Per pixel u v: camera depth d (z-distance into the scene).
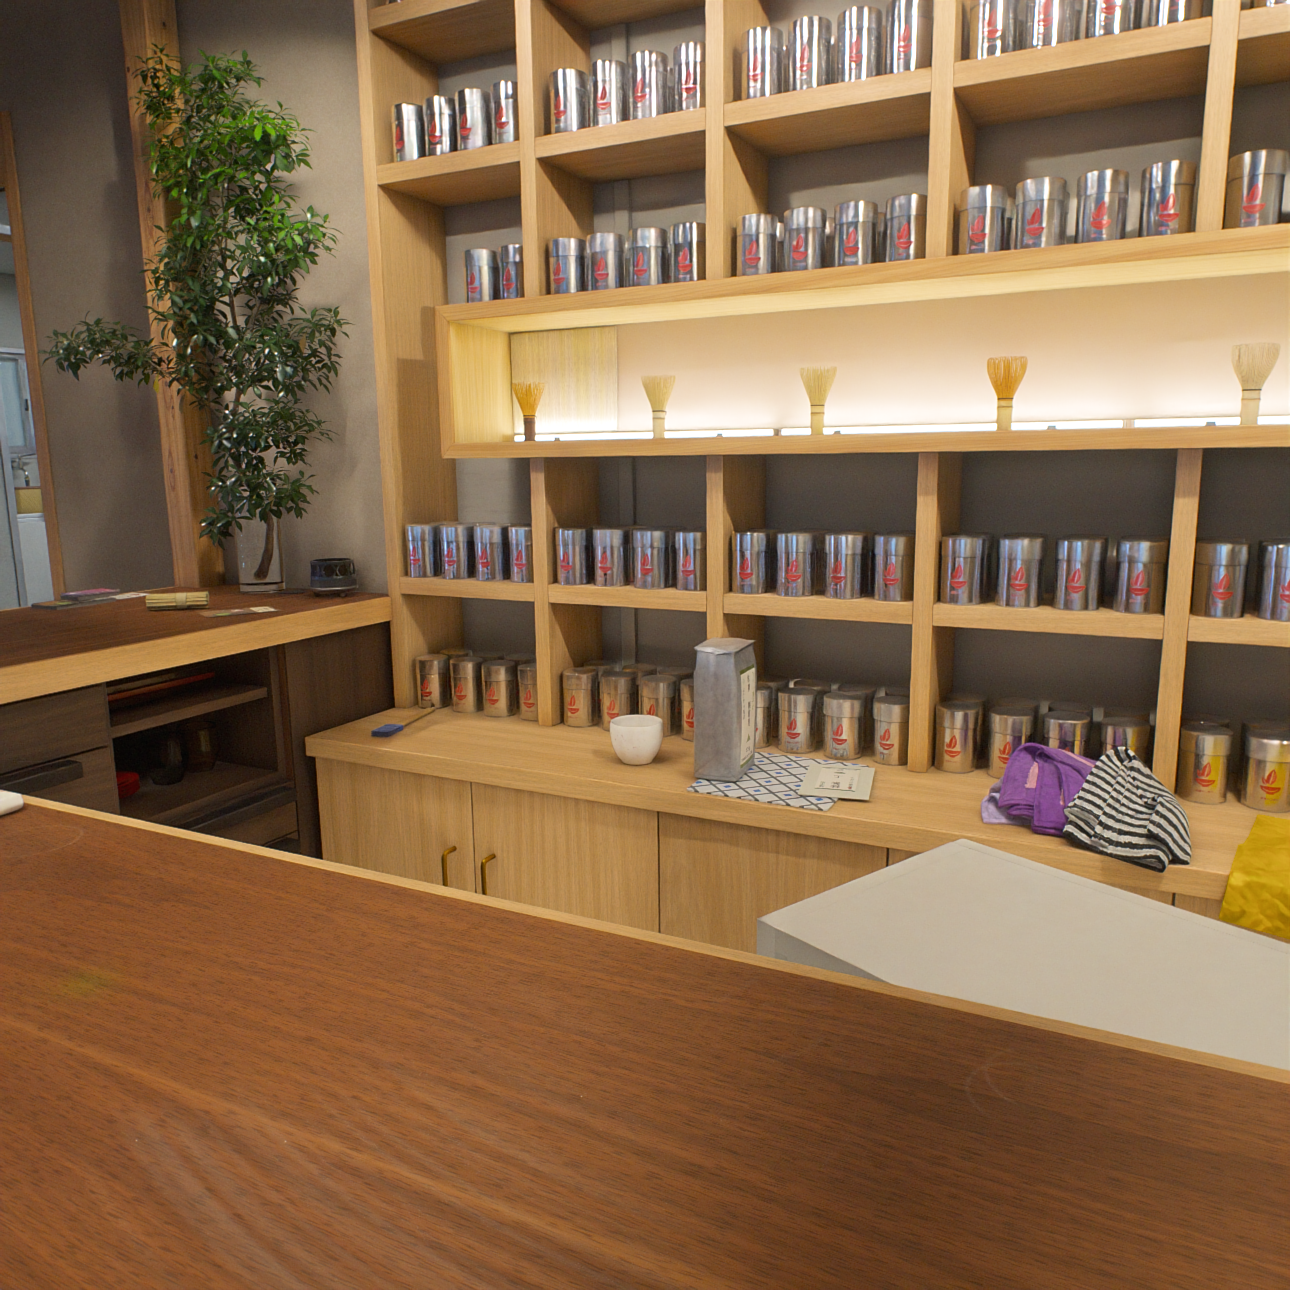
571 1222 0.367
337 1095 0.443
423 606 2.138
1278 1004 0.856
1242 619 1.414
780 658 1.943
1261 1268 0.343
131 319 2.339
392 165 1.905
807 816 1.471
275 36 2.024
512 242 2.048
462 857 1.799
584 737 1.876
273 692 1.879
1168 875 1.266
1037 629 1.527
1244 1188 0.380
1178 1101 0.432
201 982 0.541
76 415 2.480
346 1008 0.513
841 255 1.575
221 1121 0.426
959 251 1.512
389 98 1.942
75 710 1.514
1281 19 1.276
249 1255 0.354
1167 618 1.445
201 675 1.861
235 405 2.066
